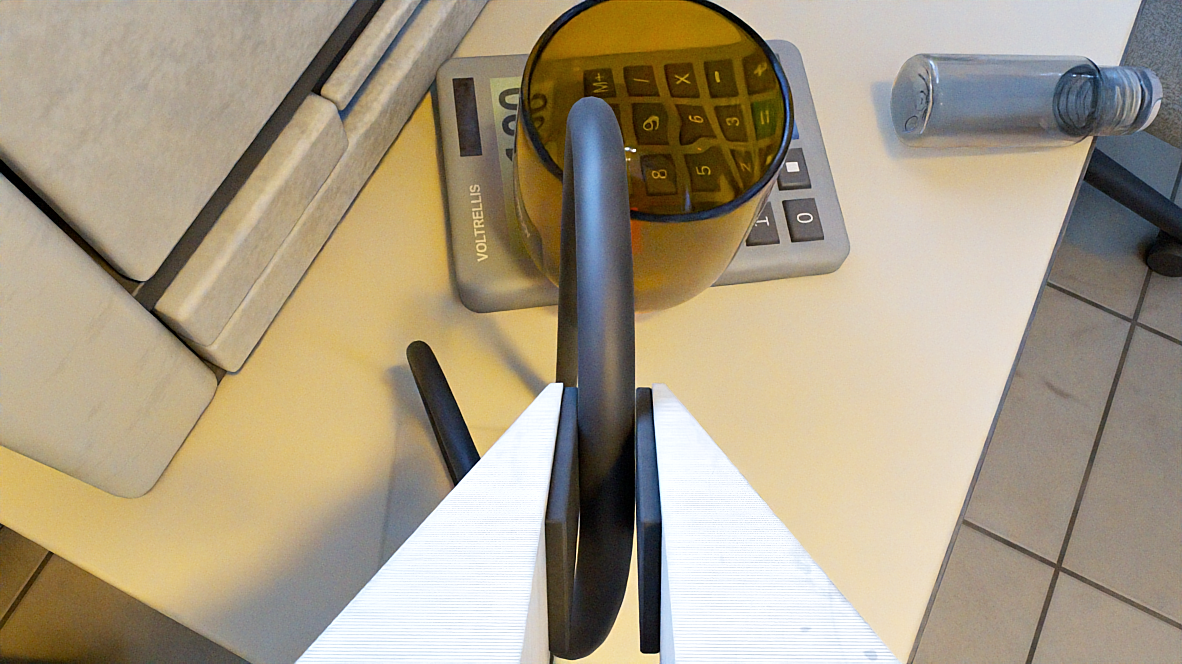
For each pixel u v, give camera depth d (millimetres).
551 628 94
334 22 285
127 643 993
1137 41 749
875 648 69
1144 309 1179
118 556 312
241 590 310
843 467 333
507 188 344
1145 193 1127
